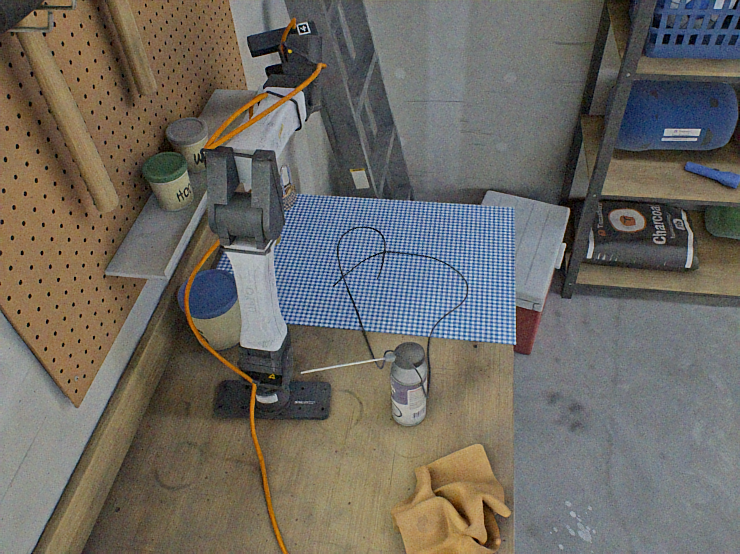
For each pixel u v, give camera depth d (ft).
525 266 6.755
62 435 2.939
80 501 2.991
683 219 7.774
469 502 2.859
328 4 5.250
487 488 3.021
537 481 6.208
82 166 2.572
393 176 7.850
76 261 2.819
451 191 8.804
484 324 3.890
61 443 2.936
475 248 4.356
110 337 3.148
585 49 7.028
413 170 8.636
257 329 3.137
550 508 6.017
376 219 4.614
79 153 2.527
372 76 6.811
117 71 3.027
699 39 5.484
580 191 8.466
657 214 7.760
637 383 6.929
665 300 7.727
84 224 2.857
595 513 5.964
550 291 7.916
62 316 2.749
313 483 3.230
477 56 7.283
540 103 7.600
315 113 7.285
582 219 6.860
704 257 7.753
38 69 2.262
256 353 3.260
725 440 6.415
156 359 3.652
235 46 4.494
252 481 3.253
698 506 5.964
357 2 6.203
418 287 4.129
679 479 6.154
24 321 2.508
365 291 4.127
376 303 4.050
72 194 2.752
